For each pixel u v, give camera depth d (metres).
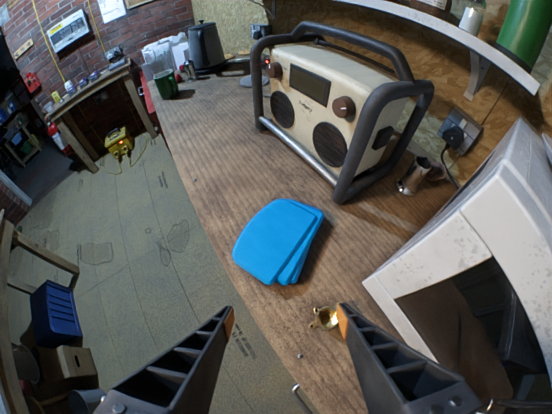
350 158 0.277
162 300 1.076
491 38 0.158
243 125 0.505
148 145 1.753
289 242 0.315
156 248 1.236
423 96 0.262
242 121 0.515
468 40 0.137
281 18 0.607
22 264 1.066
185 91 0.634
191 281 1.142
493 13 0.109
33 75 0.591
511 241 0.081
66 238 1.242
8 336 0.273
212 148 0.461
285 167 0.430
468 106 0.312
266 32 0.698
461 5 0.155
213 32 0.576
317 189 0.403
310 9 0.480
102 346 0.888
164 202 1.412
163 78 0.533
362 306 0.296
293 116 0.377
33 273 1.045
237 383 0.878
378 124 0.277
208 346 0.074
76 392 0.563
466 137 0.334
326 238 0.352
